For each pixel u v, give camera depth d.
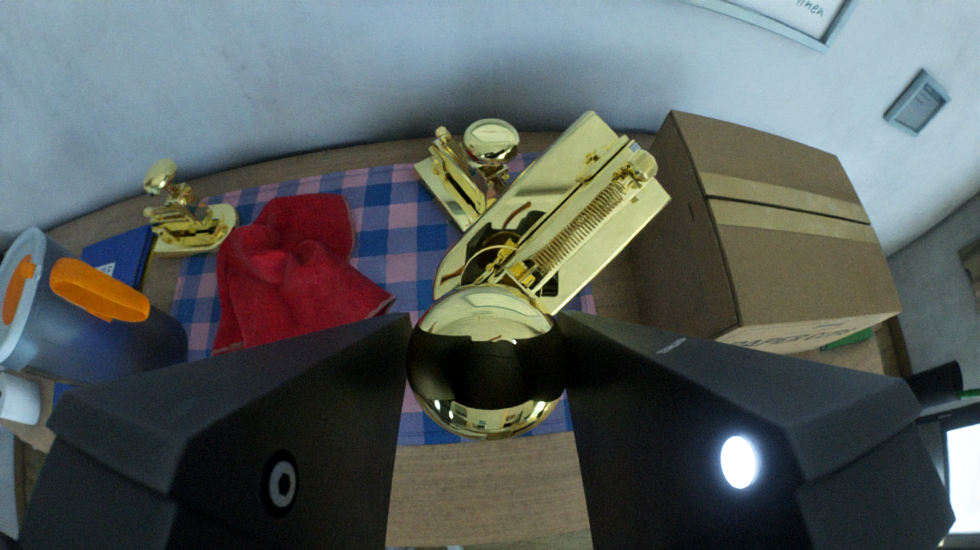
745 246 0.208
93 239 0.354
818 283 0.199
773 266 0.203
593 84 0.395
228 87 0.306
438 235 0.372
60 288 0.124
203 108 0.318
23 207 0.279
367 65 0.335
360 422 0.059
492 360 0.084
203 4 0.204
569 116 0.444
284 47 0.286
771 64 0.339
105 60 0.191
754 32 0.299
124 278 0.317
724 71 0.363
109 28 0.163
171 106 0.295
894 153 0.474
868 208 0.731
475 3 0.286
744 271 0.200
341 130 0.416
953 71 0.209
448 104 0.407
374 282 0.346
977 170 0.455
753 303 0.190
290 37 0.277
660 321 0.297
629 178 0.142
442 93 0.390
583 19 0.309
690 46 0.333
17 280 0.097
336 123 0.403
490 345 0.084
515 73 0.374
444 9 0.288
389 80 0.360
